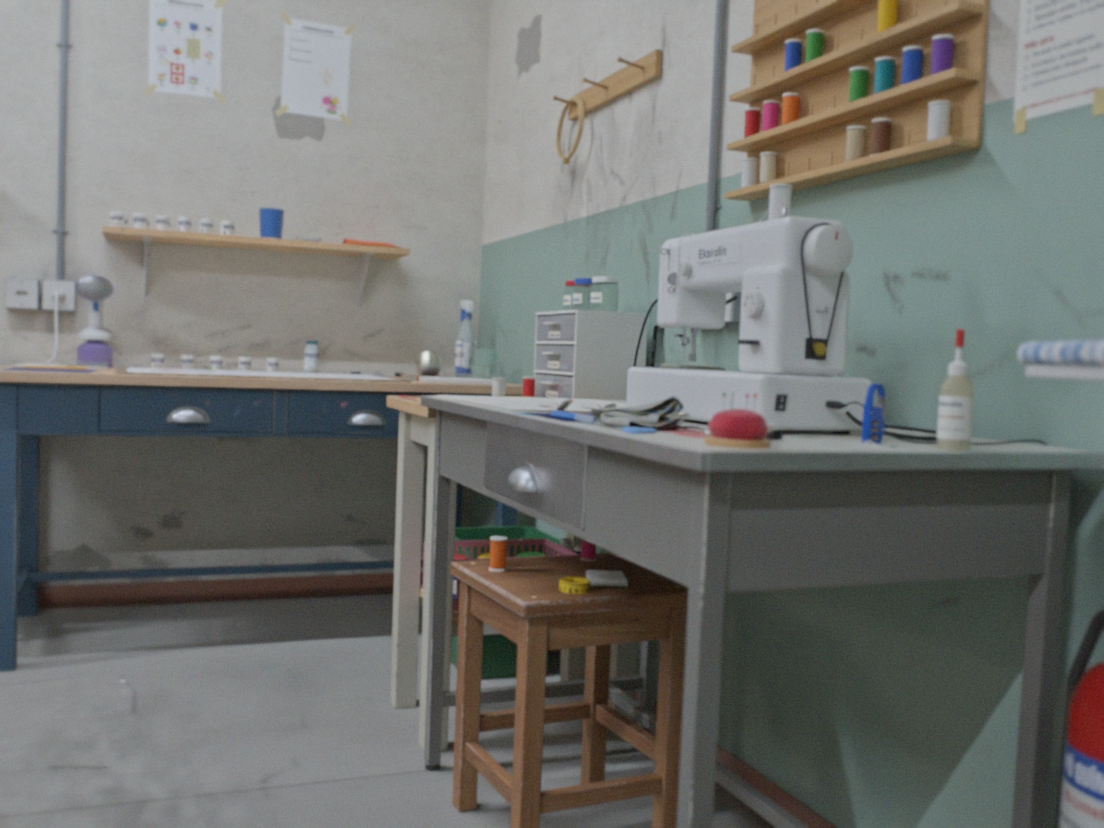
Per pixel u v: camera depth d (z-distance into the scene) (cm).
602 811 188.4
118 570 301.7
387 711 236.2
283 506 337.2
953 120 146.8
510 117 330.3
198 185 321.0
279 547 337.5
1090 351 87.0
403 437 234.7
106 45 308.8
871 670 162.8
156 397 260.6
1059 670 129.3
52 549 312.5
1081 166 127.6
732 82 204.8
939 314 150.3
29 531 301.3
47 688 241.4
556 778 202.4
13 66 300.0
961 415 115.1
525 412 153.7
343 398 278.0
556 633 162.6
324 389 273.3
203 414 264.1
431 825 180.0
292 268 333.2
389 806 186.8
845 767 168.3
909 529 114.8
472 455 180.0
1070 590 128.0
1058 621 123.6
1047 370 94.9
